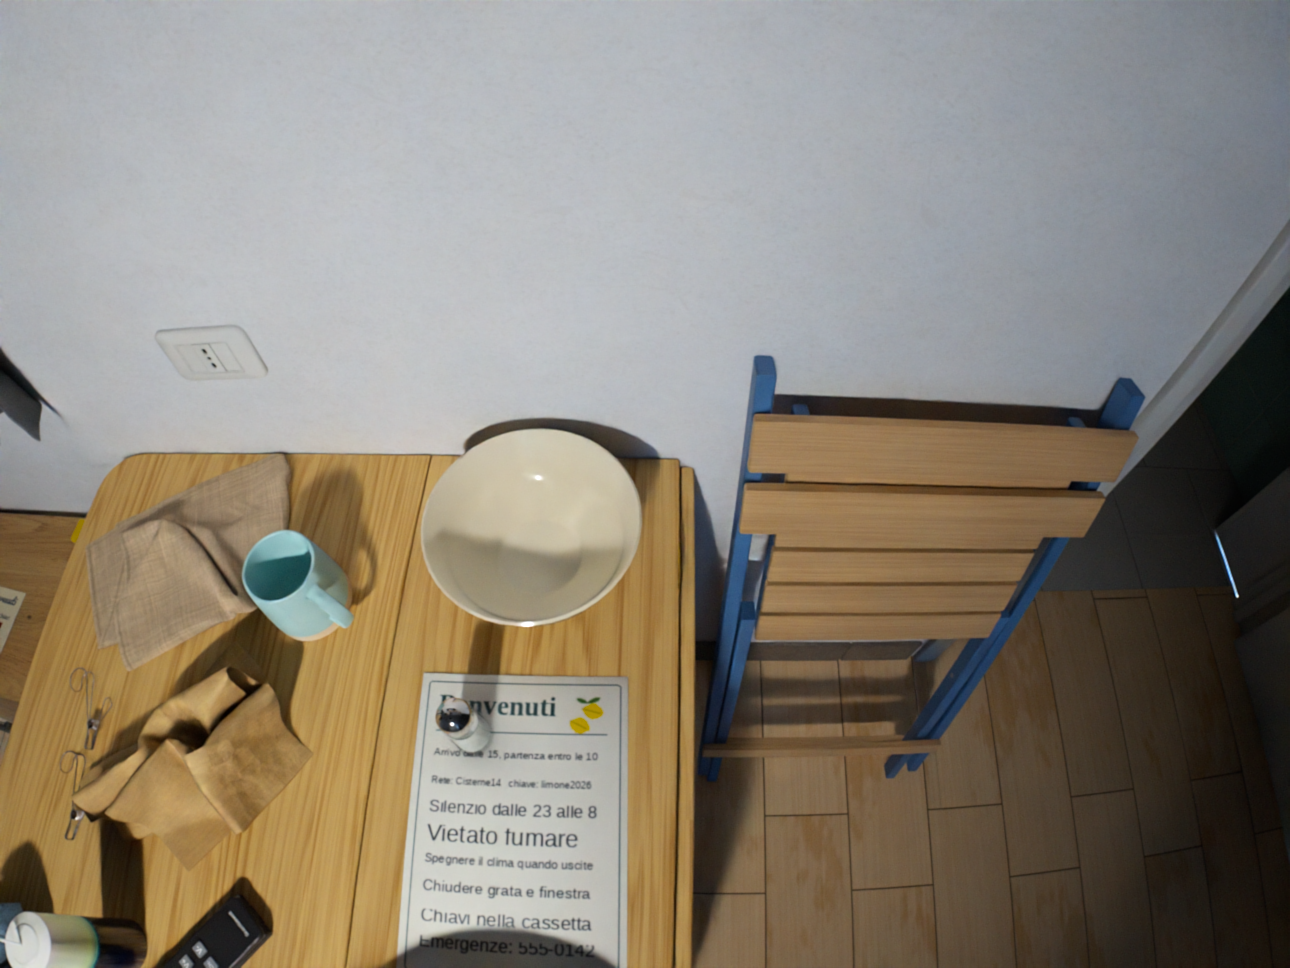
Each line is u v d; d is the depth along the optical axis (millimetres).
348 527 782
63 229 526
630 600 729
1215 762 1245
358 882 580
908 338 634
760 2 381
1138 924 1089
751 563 1059
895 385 693
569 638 709
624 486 710
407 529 779
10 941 397
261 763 610
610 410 752
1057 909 1128
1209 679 1348
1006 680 1389
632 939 555
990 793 1265
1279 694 1211
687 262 574
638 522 676
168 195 506
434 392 735
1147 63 371
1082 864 1169
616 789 626
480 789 627
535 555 751
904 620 879
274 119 454
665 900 573
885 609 865
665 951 548
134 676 685
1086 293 561
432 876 583
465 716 583
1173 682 1354
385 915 564
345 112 453
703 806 1287
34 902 543
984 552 792
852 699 1388
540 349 674
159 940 538
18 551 974
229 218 532
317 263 579
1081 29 362
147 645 697
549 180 508
